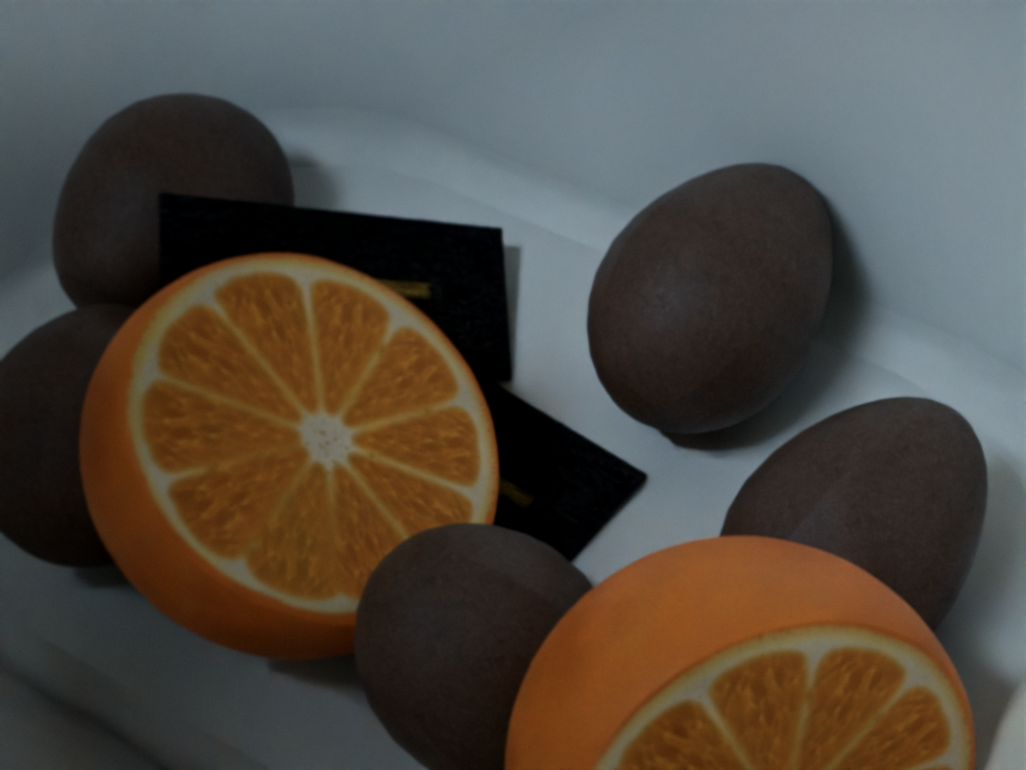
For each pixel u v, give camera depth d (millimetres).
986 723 440
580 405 501
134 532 405
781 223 452
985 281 469
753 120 477
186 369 410
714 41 467
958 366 485
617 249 454
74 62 537
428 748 402
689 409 457
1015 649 448
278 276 429
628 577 355
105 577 495
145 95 550
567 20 490
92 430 408
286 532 417
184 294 413
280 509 417
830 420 423
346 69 548
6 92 528
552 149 526
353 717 464
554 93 511
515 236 532
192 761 460
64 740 423
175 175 489
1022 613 452
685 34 470
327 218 501
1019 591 455
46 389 453
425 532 405
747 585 342
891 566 407
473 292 510
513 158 537
